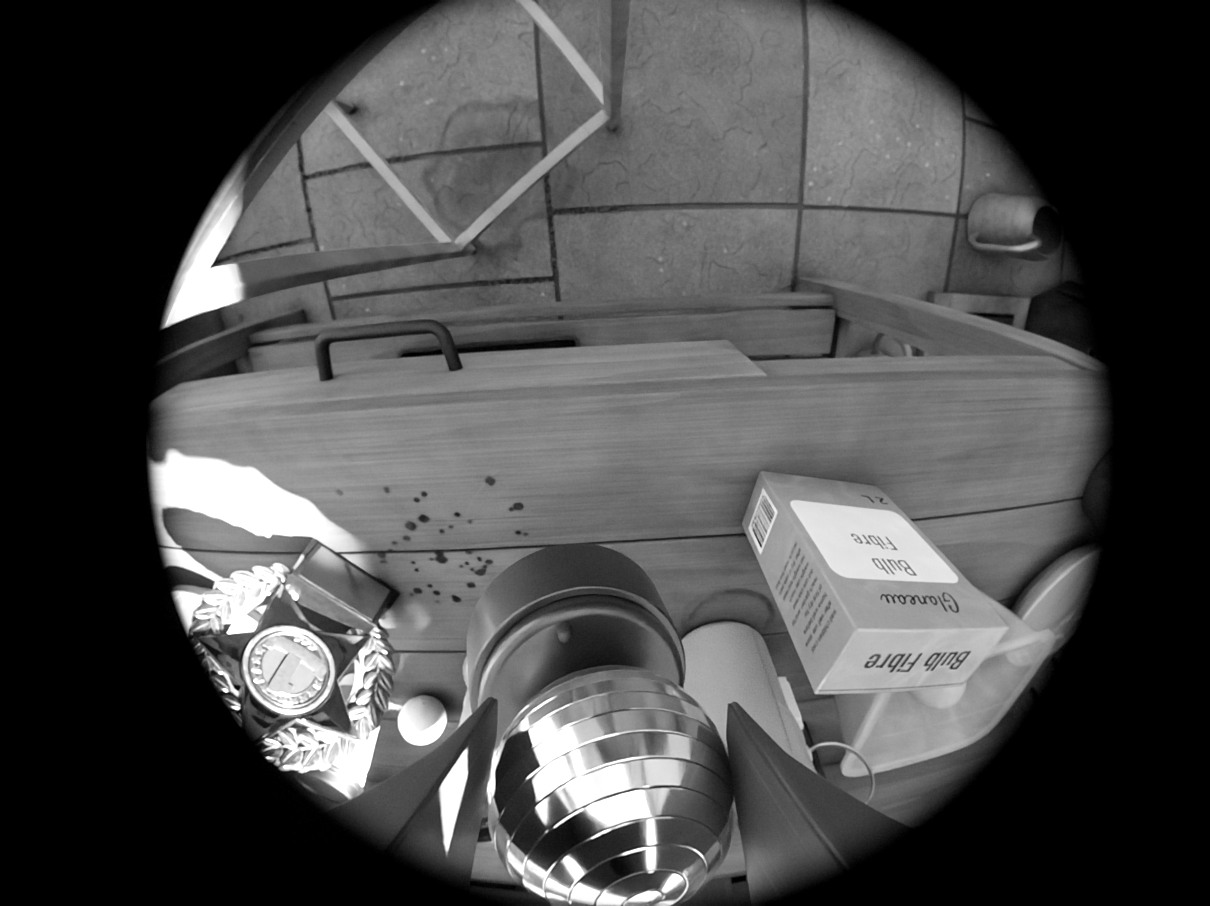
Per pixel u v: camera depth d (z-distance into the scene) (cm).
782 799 7.9
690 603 33.0
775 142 90.1
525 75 82.1
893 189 94.8
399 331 29.9
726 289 104.7
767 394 25.4
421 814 6.7
